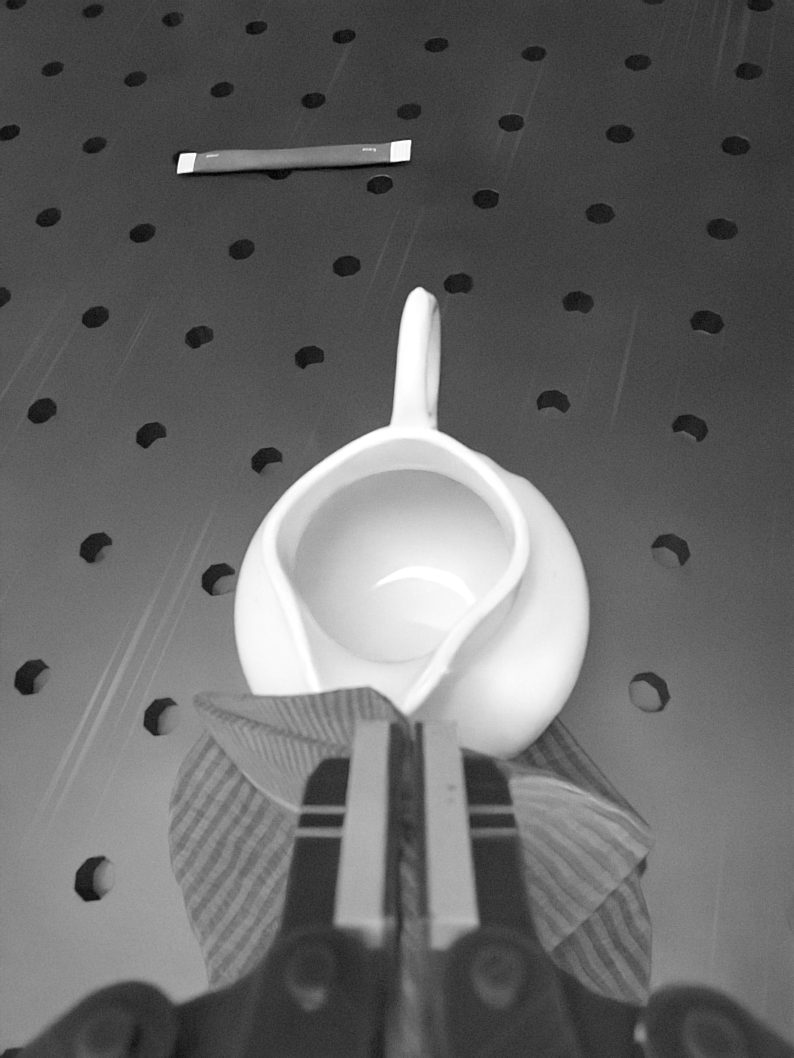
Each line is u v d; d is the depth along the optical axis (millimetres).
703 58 350
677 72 347
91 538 275
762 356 277
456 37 374
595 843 174
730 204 310
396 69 369
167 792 231
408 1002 192
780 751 219
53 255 337
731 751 220
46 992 211
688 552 249
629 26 365
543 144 336
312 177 342
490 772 106
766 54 346
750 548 246
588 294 298
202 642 251
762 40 351
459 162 337
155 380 301
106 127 371
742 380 274
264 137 357
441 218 323
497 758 136
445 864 86
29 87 391
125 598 261
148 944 214
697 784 217
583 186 323
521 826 167
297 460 278
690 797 216
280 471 277
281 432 284
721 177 317
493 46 369
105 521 275
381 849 88
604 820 169
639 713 227
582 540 253
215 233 333
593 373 282
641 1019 68
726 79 342
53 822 231
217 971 206
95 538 277
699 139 328
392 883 84
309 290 313
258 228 332
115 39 401
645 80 347
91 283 327
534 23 373
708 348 281
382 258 317
